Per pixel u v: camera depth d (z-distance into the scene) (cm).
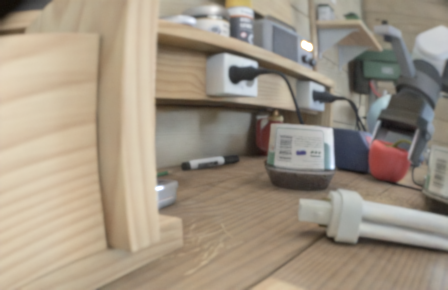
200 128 65.6
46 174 11.5
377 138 51.3
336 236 21.8
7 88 8.2
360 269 18.3
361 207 20.4
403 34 130.3
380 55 115.6
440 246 20.9
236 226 25.2
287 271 18.0
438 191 28.8
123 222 14.4
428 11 110.5
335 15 106.8
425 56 40.1
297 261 19.2
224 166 59.1
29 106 9.6
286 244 21.8
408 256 20.3
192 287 16.2
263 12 64.5
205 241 22.1
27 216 11.2
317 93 69.2
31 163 10.7
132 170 13.5
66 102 11.1
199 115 64.1
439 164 28.0
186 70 42.1
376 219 21.1
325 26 91.4
